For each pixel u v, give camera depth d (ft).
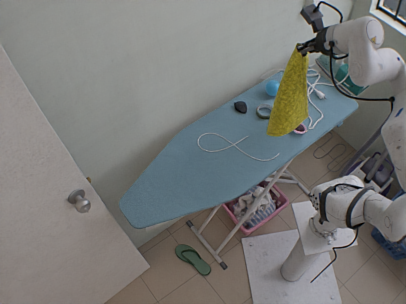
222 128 4.333
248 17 3.820
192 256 6.349
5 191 2.724
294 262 5.081
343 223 2.792
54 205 3.312
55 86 2.936
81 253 4.295
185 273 6.234
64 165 3.044
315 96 4.498
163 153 4.211
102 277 5.218
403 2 10.494
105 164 4.197
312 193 3.243
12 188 2.763
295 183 6.804
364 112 6.404
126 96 3.600
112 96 3.474
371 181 6.107
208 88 4.378
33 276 3.868
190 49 3.664
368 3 4.727
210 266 6.262
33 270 3.787
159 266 6.345
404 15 10.872
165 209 3.813
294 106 3.456
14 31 2.297
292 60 3.029
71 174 3.192
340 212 2.783
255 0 3.665
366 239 6.206
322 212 3.040
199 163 4.088
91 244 4.318
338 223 2.843
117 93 3.488
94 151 3.903
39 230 3.396
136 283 6.207
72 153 3.695
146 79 3.599
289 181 6.431
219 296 5.957
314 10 2.393
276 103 3.508
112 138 3.941
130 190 3.980
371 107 6.151
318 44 2.446
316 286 5.824
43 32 2.473
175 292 6.063
